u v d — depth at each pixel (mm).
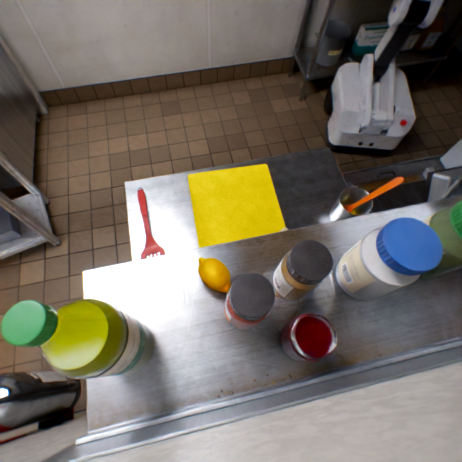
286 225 1102
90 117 2499
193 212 1113
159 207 1125
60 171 2267
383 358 478
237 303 390
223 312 517
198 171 1197
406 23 1775
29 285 1897
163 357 485
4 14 1894
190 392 465
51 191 2191
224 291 509
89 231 2061
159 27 2168
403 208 610
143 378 472
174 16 2124
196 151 2368
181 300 525
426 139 2455
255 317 384
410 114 2055
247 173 1190
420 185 1275
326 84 2710
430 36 2428
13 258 1972
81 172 2266
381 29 2330
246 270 550
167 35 2231
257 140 2424
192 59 2445
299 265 414
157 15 2094
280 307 522
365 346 497
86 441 403
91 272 543
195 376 474
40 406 858
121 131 2441
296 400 343
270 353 491
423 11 1703
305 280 411
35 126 2450
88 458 315
